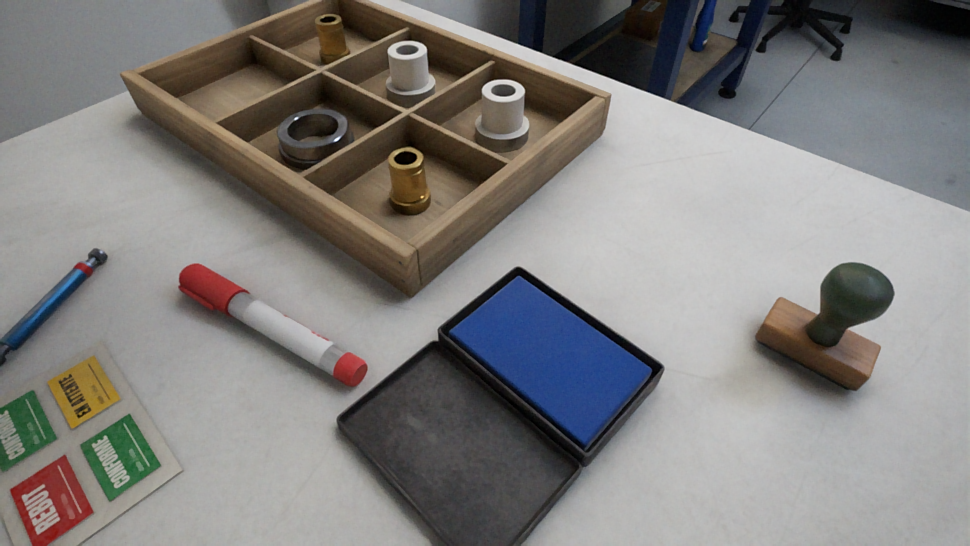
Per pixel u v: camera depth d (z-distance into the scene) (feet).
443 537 0.803
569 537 0.831
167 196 1.358
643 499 0.870
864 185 1.411
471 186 1.369
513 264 1.213
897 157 6.336
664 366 1.038
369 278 1.181
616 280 1.183
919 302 1.149
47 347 1.054
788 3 8.651
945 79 7.572
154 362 1.034
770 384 1.013
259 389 0.997
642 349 1.063
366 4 1.832
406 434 0.931
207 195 1.362
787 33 8.499
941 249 1.256
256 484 0.881
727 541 0.829
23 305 1.123
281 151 1.417
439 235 1.103
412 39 1.785
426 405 0.968
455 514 0.843
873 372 1.033
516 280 1.120
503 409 0.962
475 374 0.989
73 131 1.544
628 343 1.012
